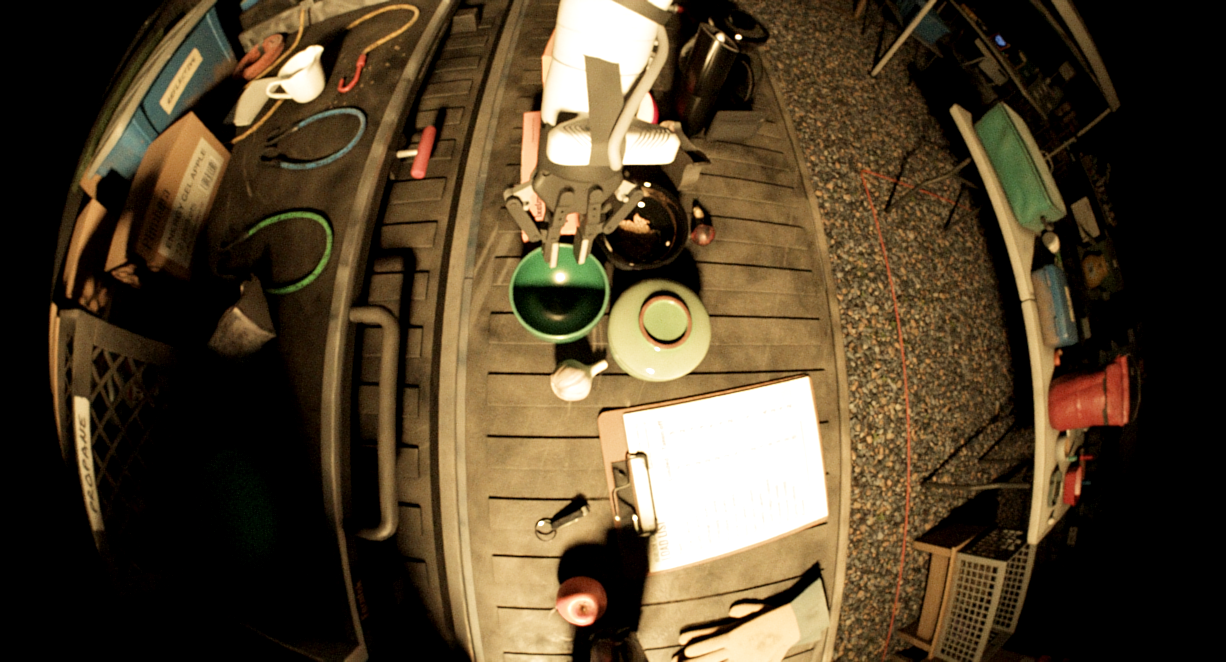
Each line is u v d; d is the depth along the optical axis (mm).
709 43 405
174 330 327
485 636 401
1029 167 740
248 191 393
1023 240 880
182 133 251
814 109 1797
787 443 501
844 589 1238
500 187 542
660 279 467
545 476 465
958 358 1572
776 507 479
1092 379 534
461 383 481
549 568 434
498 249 520
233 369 341
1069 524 1344
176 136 243
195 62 273
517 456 462
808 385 523
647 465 469
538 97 586
